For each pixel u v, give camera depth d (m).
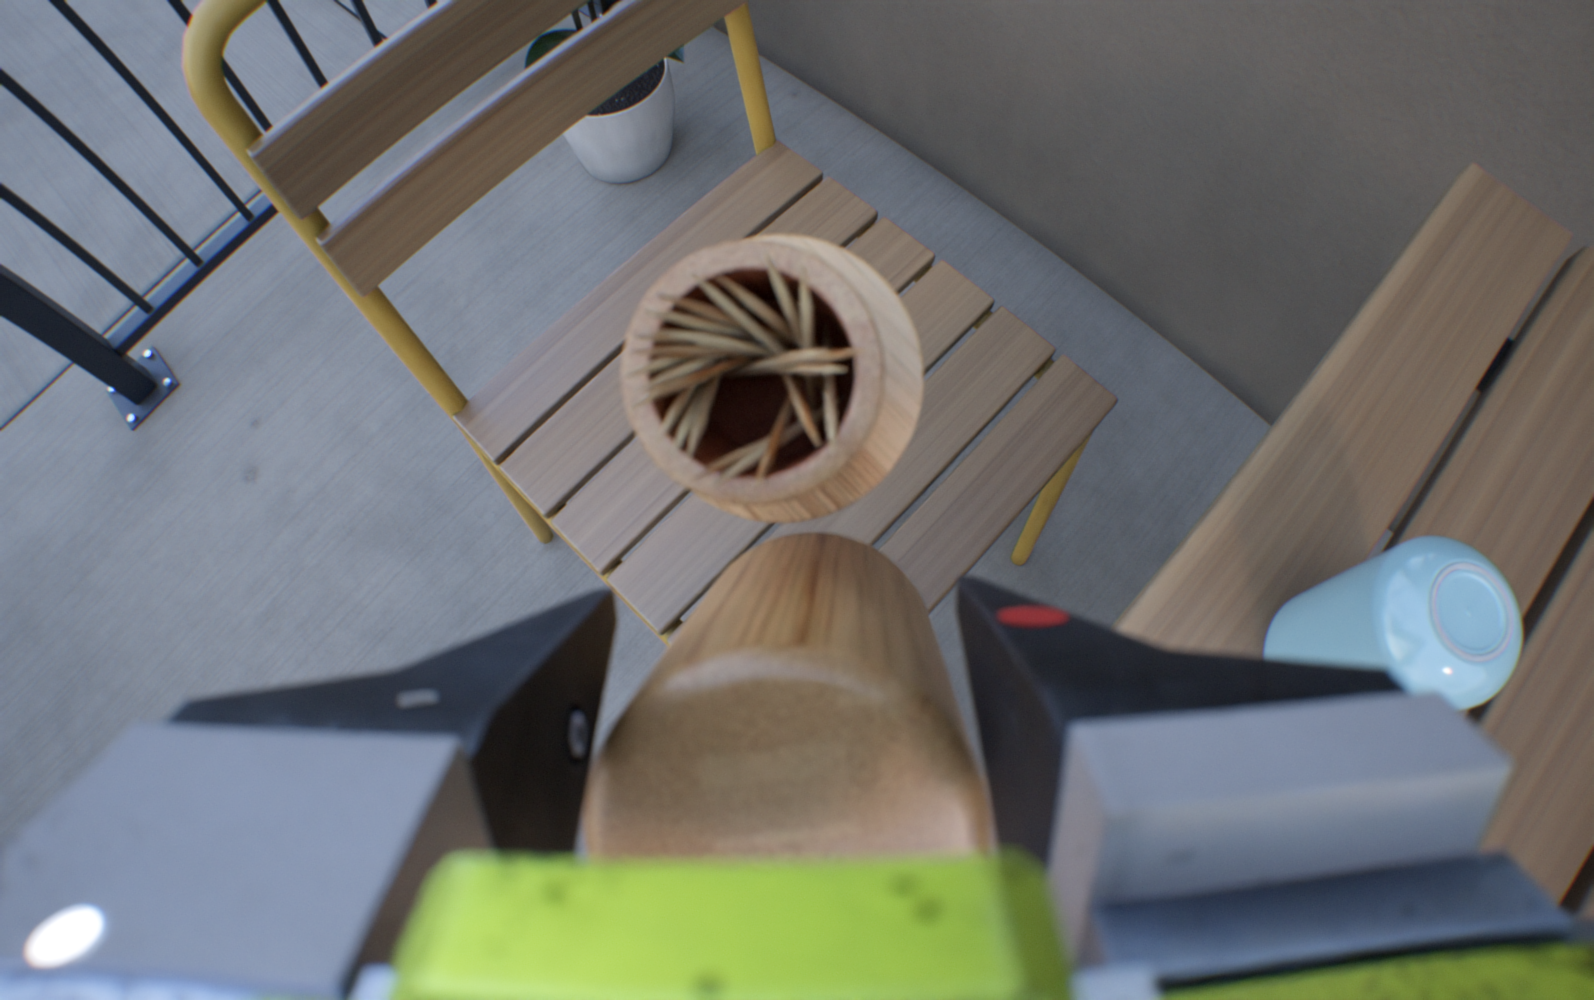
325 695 0.086
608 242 1.324
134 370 1.211
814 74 1.384
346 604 1.150
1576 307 0.434
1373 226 0.839
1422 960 0.058
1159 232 1.101
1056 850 0.077
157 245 1.370
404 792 0.068
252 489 1.209
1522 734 0.359
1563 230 0.452
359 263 0.555
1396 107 0.724
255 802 0.066
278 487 1.209
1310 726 0.069
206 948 0.052
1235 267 1.042
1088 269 1.268
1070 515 1.168
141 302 1.166
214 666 1.124
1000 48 1.057
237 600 1.155
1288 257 0.963
